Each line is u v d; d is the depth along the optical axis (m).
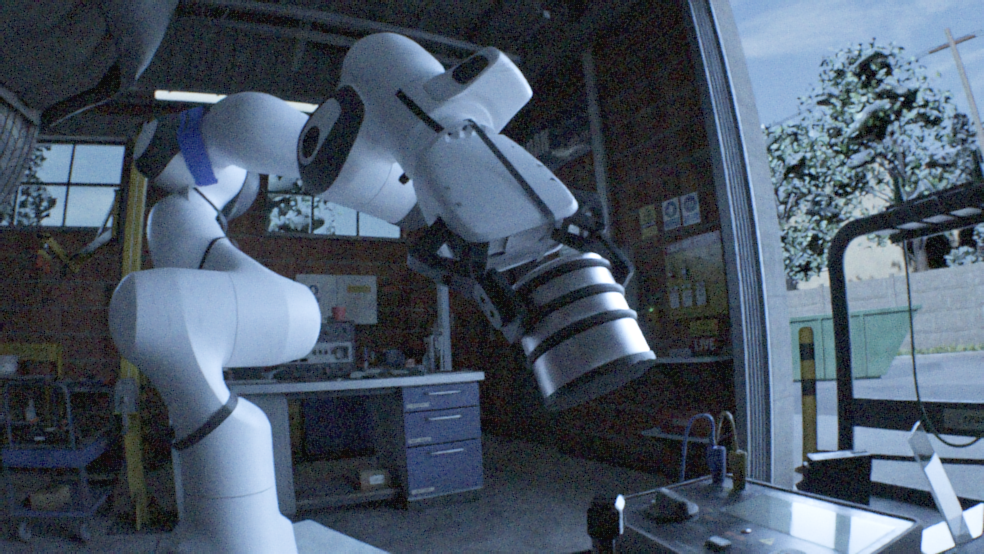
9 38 0.789
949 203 0.310
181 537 0.442
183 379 0.439
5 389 1.823
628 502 0.386
